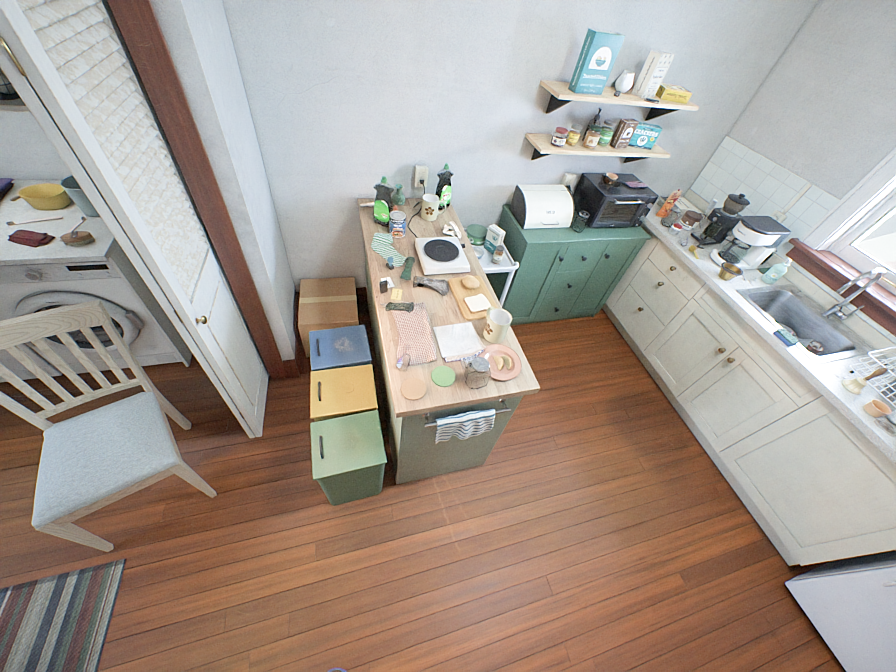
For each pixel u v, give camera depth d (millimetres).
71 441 1397
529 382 1417
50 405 1438
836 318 2026
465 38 1678
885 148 1794
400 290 1658
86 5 862
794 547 1866
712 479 2239
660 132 2136
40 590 1467
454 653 1526
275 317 1887
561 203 2272
